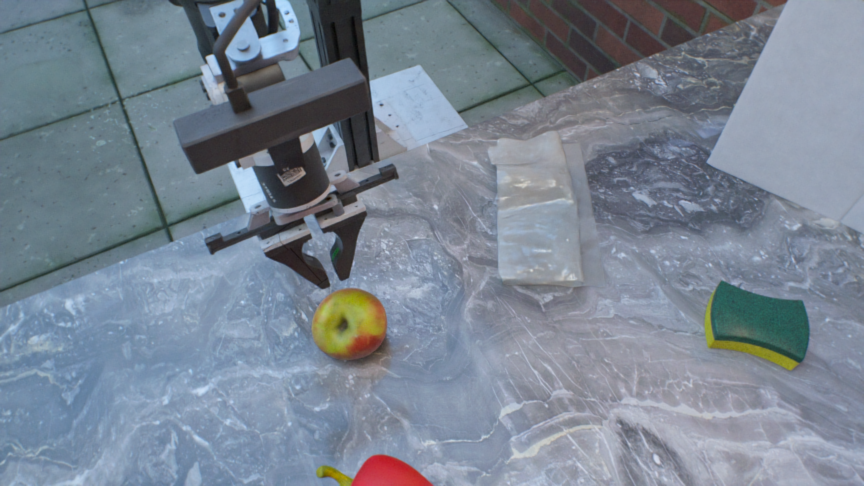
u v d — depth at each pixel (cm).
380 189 76.5
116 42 216.7
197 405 60.1
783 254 68.7
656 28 158.4
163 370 62.5
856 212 69.0
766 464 55.2
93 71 207.2
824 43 59.6
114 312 66.8
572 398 59.4
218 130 37.5
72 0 233.6
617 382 60.2
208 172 177.1
